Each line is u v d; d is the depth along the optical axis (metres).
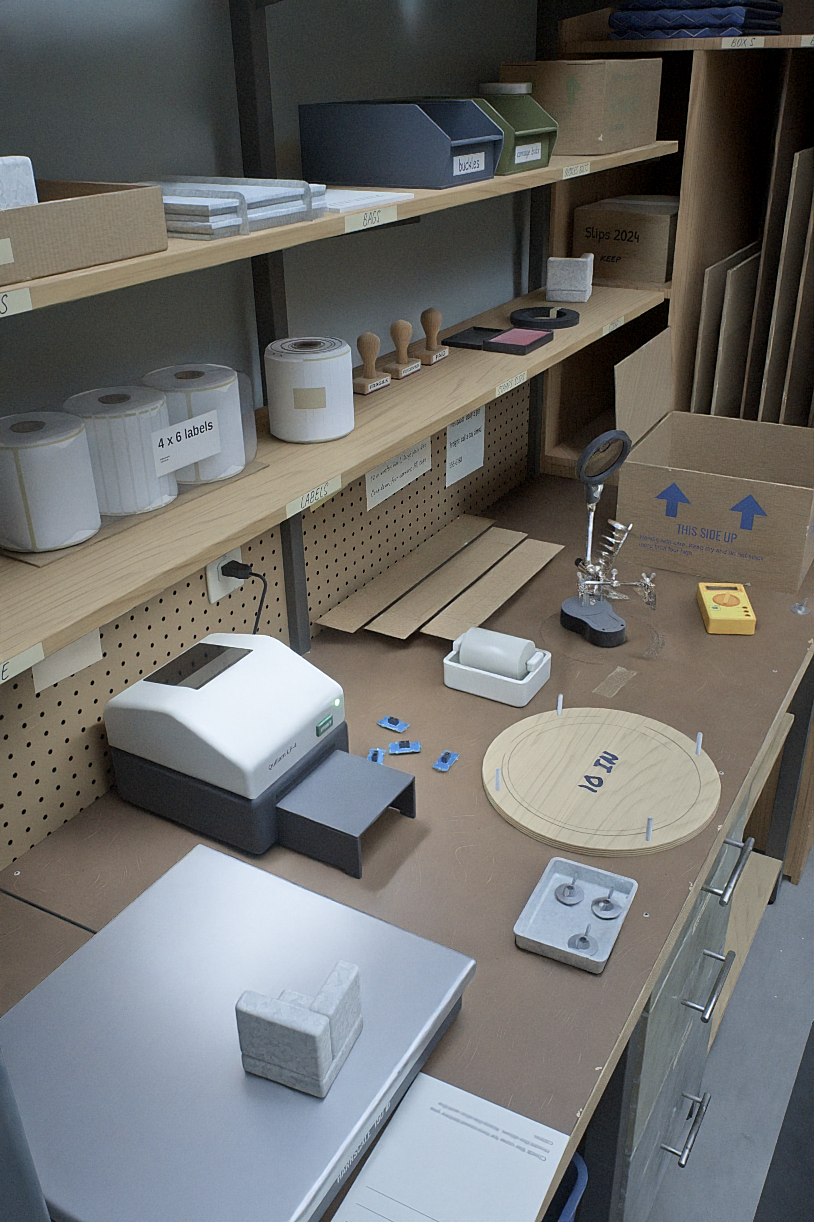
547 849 1.183
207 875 1.051
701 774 1.281
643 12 1.861
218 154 1.273
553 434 2.289
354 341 1.620
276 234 0.951
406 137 1.211
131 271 0.810
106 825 1.235
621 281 2.066
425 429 1.276
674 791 1.252
